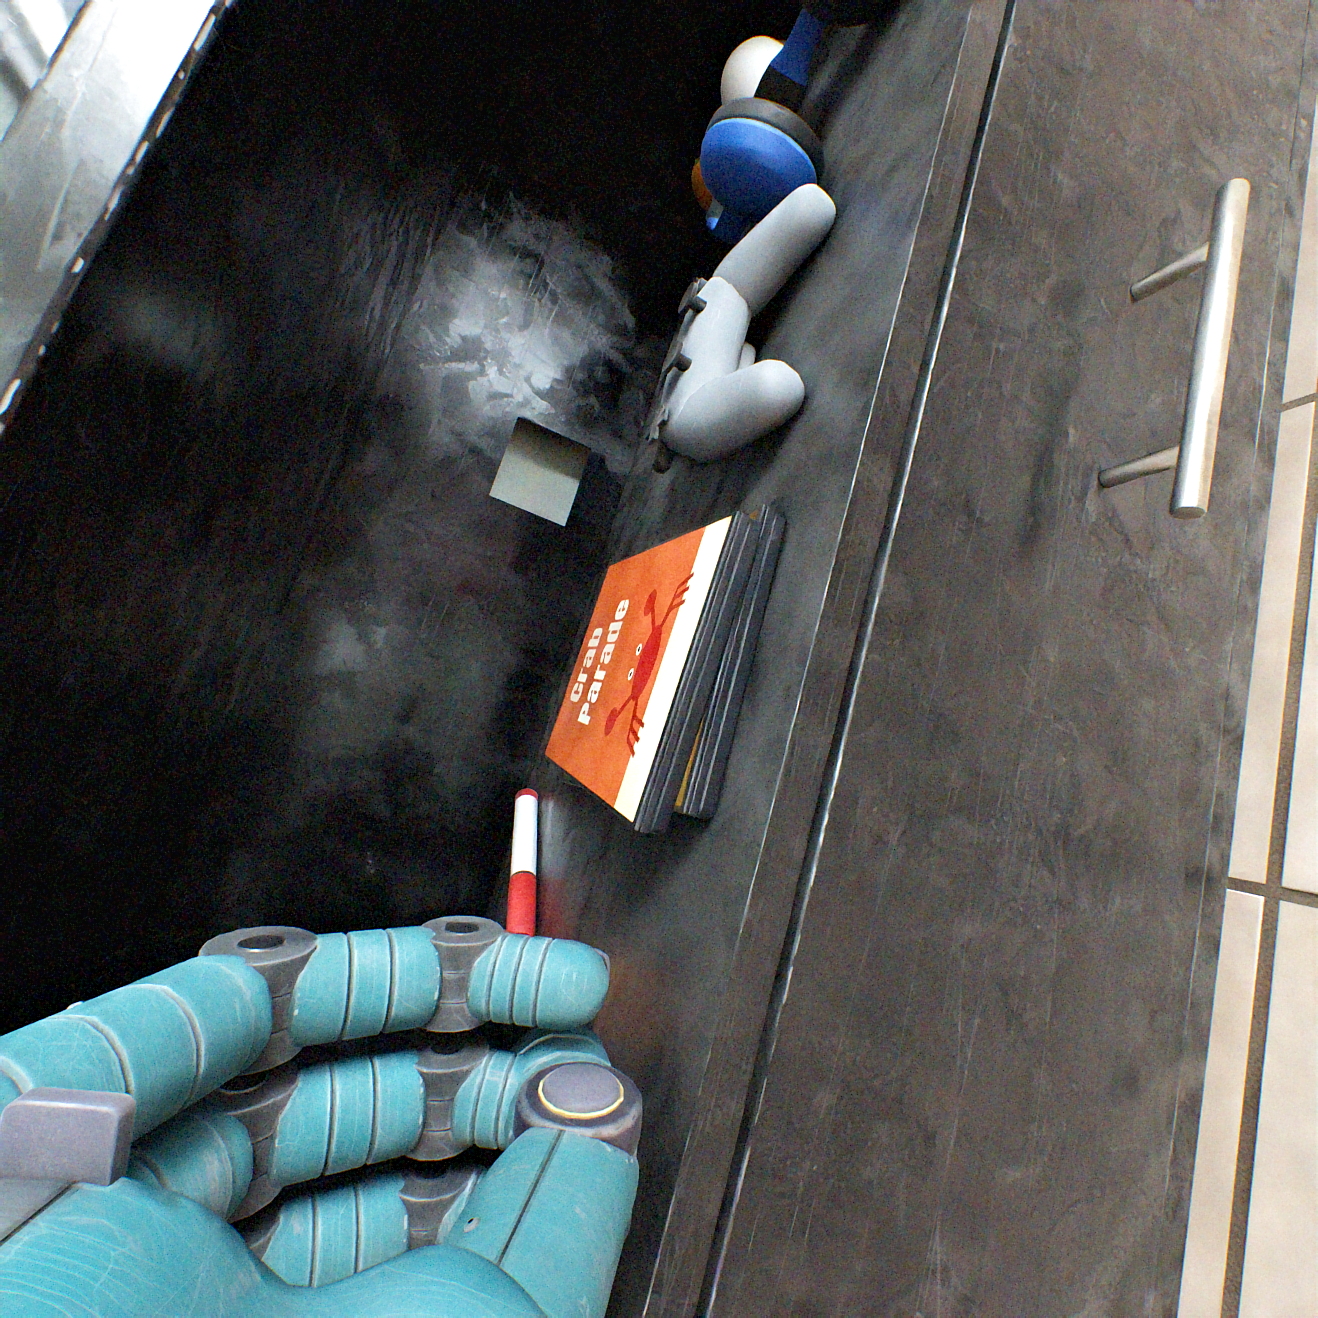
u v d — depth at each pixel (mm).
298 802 514
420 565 561
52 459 172
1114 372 318
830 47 499
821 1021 230
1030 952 269
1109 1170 276
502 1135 198
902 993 244
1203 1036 308
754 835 235
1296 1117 319
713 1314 208
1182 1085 300
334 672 530
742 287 387
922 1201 240
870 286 300
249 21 187
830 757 247
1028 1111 262
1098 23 335
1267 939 353
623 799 280
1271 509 420
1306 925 339
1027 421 293
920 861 252
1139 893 296
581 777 345
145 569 251
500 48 549
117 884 361
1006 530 283
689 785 263
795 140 373
